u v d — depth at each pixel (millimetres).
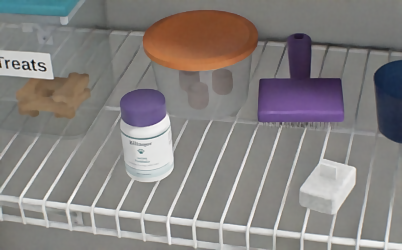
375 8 1067
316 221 1272
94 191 1352
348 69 1123
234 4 1115
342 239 813
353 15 1080
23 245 1462
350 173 853
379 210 1232
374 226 1250
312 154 1210
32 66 919
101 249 1418
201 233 1342
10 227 1447
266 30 1124
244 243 1331
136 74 1213
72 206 878
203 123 1229
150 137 865
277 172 1242
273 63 1148
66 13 872
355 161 1198
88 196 1361
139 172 888
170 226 1351
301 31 1111
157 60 945
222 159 1255
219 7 1123
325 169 845
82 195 1364
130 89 1230
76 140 1306
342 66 1123
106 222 1382
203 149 1254
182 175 1290
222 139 1236
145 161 879
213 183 1283
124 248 1403
